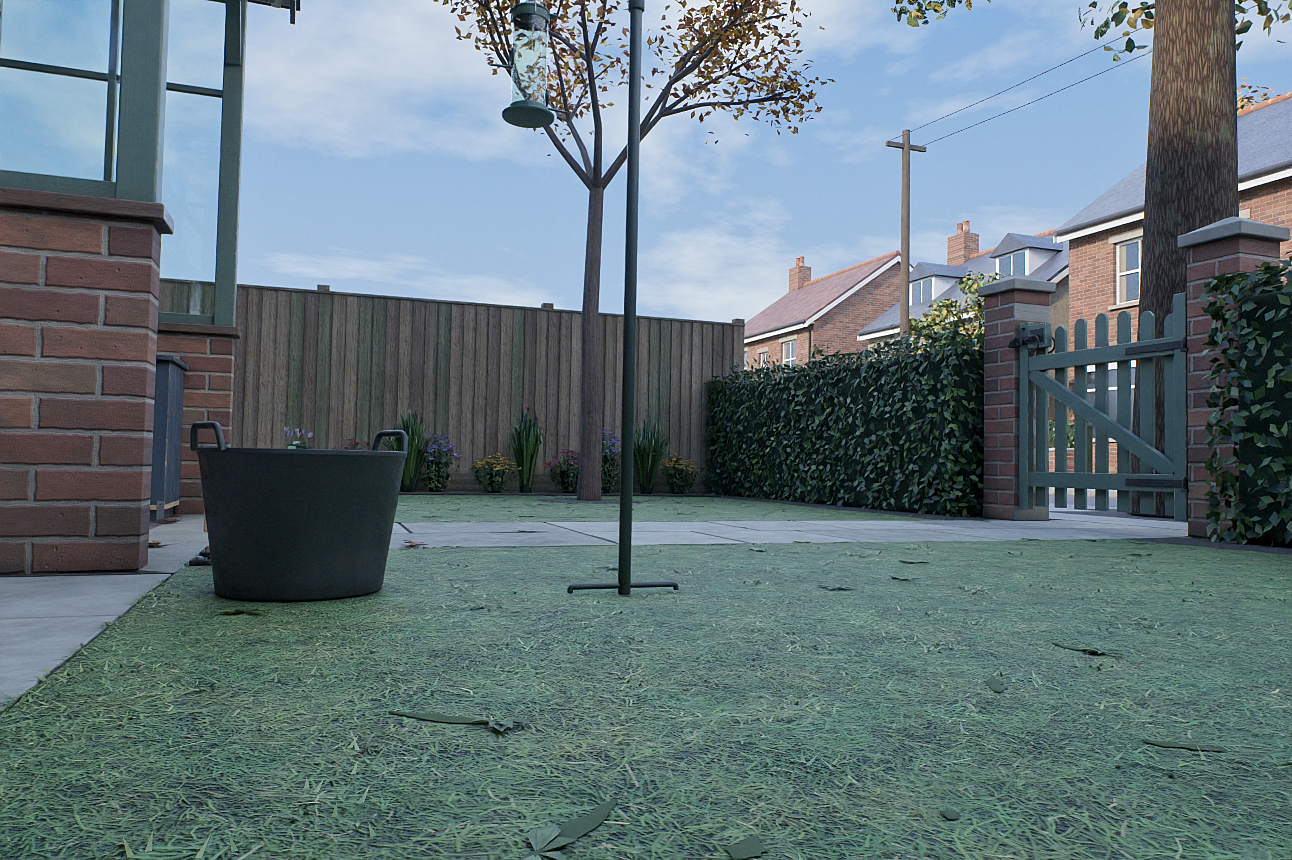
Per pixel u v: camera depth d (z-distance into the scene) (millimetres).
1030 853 612
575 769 762
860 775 761
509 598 1700
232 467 1581
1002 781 753
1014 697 1033
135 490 1944
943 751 830
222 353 3825
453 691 1010
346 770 748
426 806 674
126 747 795
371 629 1365
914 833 642
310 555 1603
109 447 1930
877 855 604
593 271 6049
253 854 587
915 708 977
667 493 7515
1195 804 709
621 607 1620
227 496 1593
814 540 3170
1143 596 1902
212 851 590
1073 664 1216
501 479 6878
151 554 2227
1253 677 1160
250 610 1490
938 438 5021
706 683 1070
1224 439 3386
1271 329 3282
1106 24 8501
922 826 655
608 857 593
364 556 1675
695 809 679
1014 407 4683
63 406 1903
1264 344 3256
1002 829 652
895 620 1540
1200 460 3686
